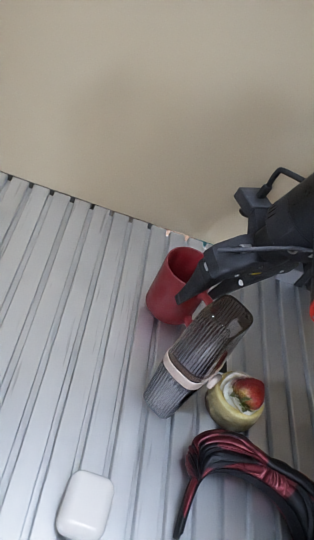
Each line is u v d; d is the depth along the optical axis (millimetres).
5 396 619
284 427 729
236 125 758
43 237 805
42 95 758
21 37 702
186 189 852
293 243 530
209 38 675
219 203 866
